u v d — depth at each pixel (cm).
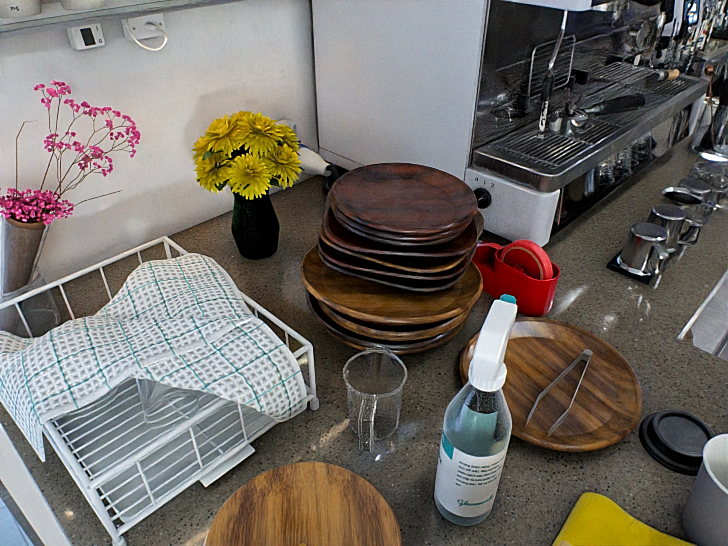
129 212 100.2
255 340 64.2
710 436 66.5
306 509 46.7
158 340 63.5
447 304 78.0
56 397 58.6
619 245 106.1
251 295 92.8
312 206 118.3
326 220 80.1
